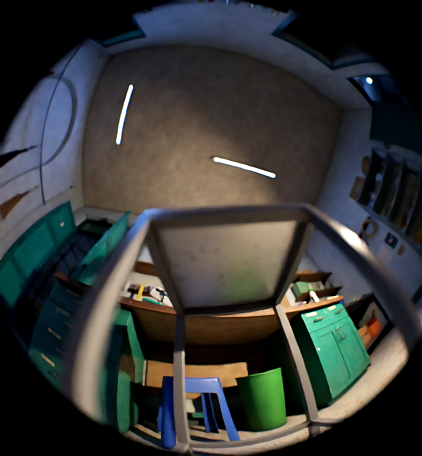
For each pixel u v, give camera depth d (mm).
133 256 193
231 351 961
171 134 1995
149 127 1872
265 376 479
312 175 2533
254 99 1766
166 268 356
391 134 672
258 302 515
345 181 2010
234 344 1030
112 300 122
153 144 2037
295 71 1259
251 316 686
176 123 1908
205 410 342
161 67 1259
